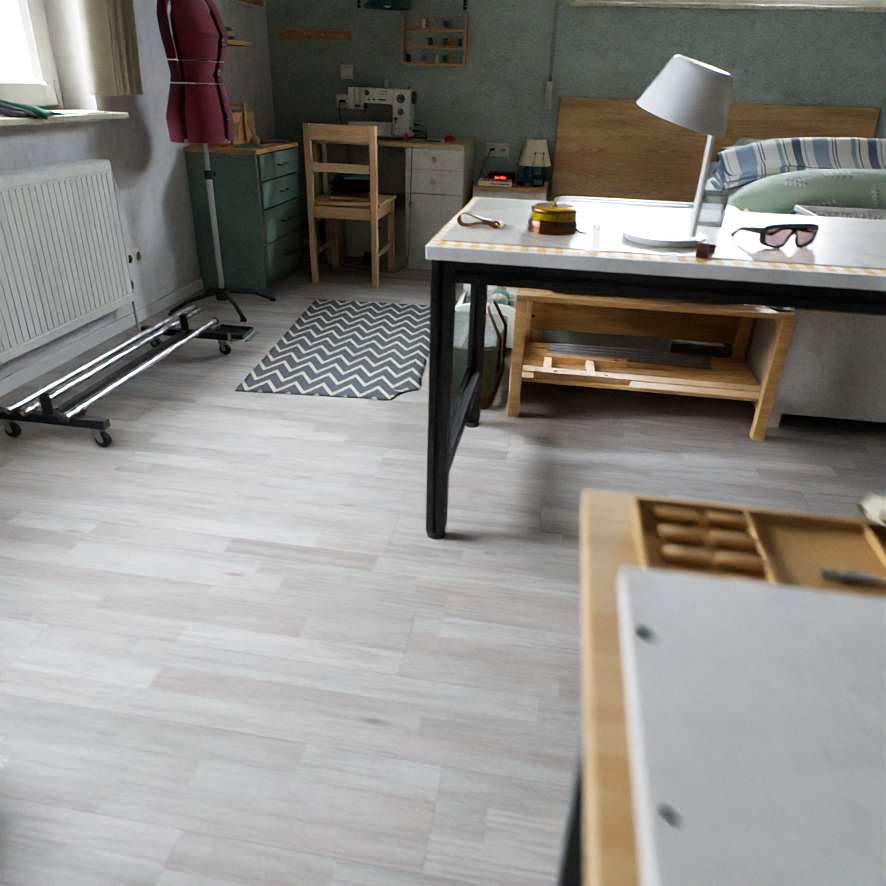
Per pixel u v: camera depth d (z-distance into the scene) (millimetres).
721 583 351
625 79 4272
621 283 1482
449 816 1150
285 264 4101
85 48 2667
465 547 1821
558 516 1966
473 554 1795
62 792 1168
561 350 2752
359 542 1827
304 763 1231
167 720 1304
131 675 1399
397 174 4706
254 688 1379
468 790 1194
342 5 4343
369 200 3989
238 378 2798
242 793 1176
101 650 1458
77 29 2820
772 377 2329
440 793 1187
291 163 4035
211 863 1070
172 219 3605
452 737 1290
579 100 4328
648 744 263
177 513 1922
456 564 1755
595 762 312
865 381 2402
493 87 4409
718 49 4125
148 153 3341
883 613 335
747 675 296
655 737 266
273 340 3217
